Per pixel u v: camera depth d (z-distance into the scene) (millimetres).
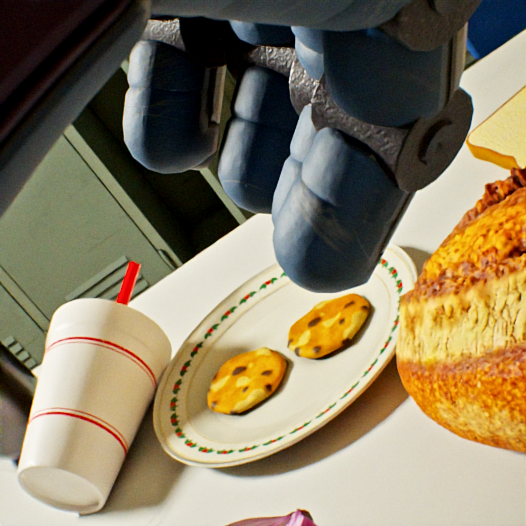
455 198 734
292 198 92
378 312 666
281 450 625
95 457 665
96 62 51
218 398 686
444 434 552
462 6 77
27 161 51
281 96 115
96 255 2075
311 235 90
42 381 706
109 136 2371
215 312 773
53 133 52
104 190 2021
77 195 2014
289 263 92
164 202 2515
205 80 123
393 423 585
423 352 518
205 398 708
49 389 692
